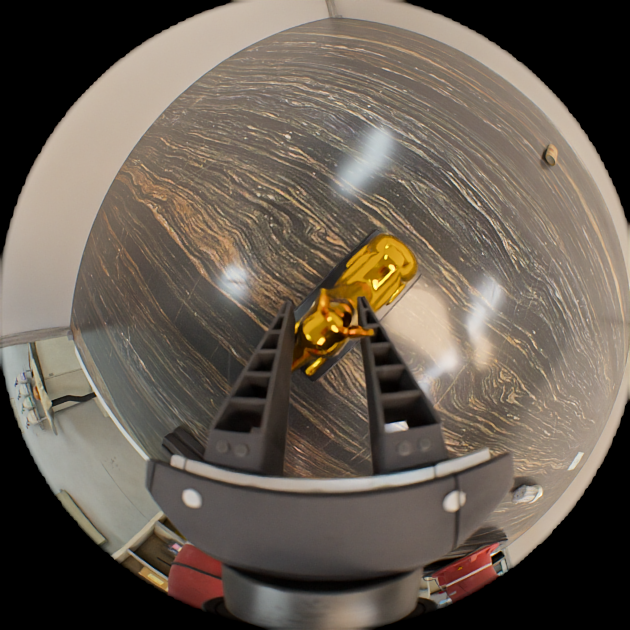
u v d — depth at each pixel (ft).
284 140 0.712
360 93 0.654
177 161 0.782
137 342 0.853
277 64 0.685
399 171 0.667
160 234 0.804
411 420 0.258
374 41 0.577
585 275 0.518
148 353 0.844
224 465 0.184
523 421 0.630
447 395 0.685
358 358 0.721
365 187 0.687
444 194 0.649
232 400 0.245
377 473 0.195
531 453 0.613
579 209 0.476
